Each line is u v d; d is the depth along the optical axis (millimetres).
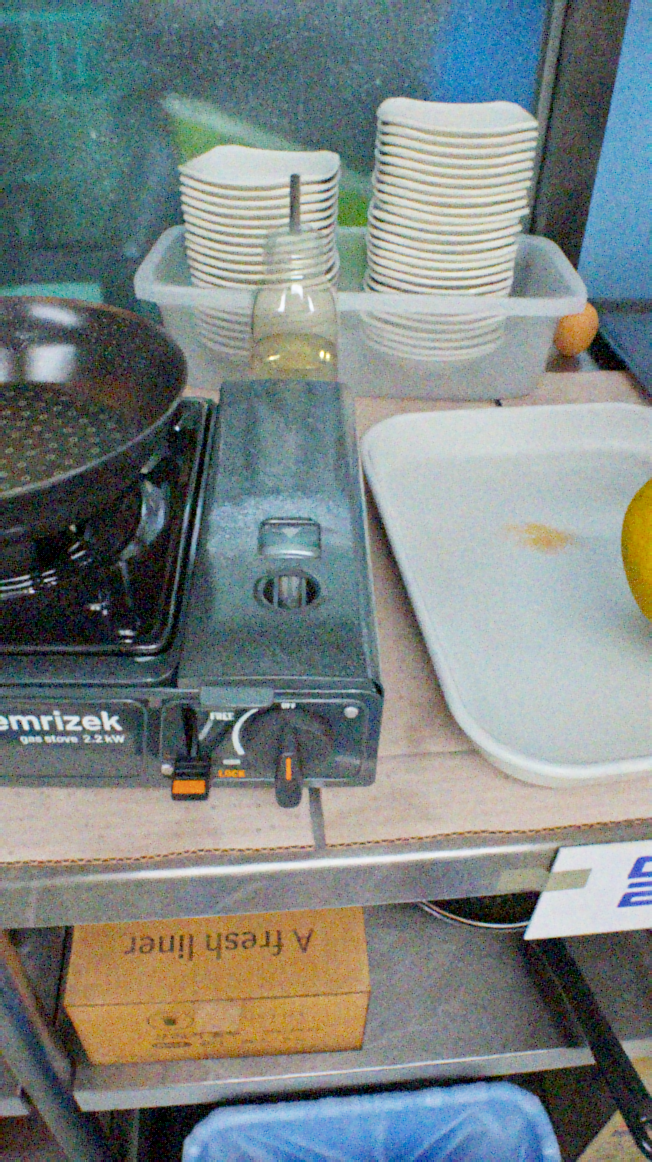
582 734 473
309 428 548
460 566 584
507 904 791
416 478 666
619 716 484
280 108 3792
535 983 742
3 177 894
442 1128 682
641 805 445
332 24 3589
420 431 679
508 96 1022
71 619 423
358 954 636
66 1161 888
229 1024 594
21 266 949
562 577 578
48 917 428
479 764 463
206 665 385
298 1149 683
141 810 435
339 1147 692
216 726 402
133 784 430
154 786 432
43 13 797
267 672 382
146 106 1130
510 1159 685
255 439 536
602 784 455
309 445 532
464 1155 727
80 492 385
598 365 858
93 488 390
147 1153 858
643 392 805
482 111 744
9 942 530
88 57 828
